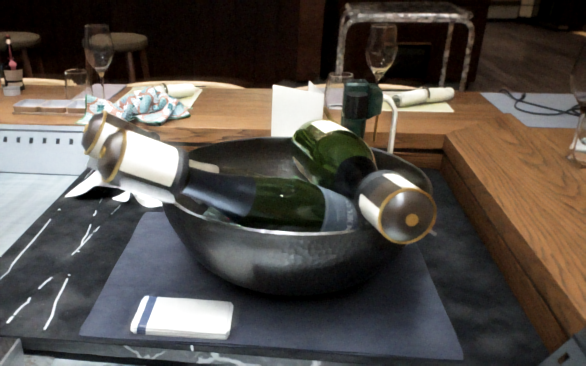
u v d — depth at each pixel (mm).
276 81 3379
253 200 625
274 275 656
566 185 915
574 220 800
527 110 1490
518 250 772
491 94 1652
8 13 3424
